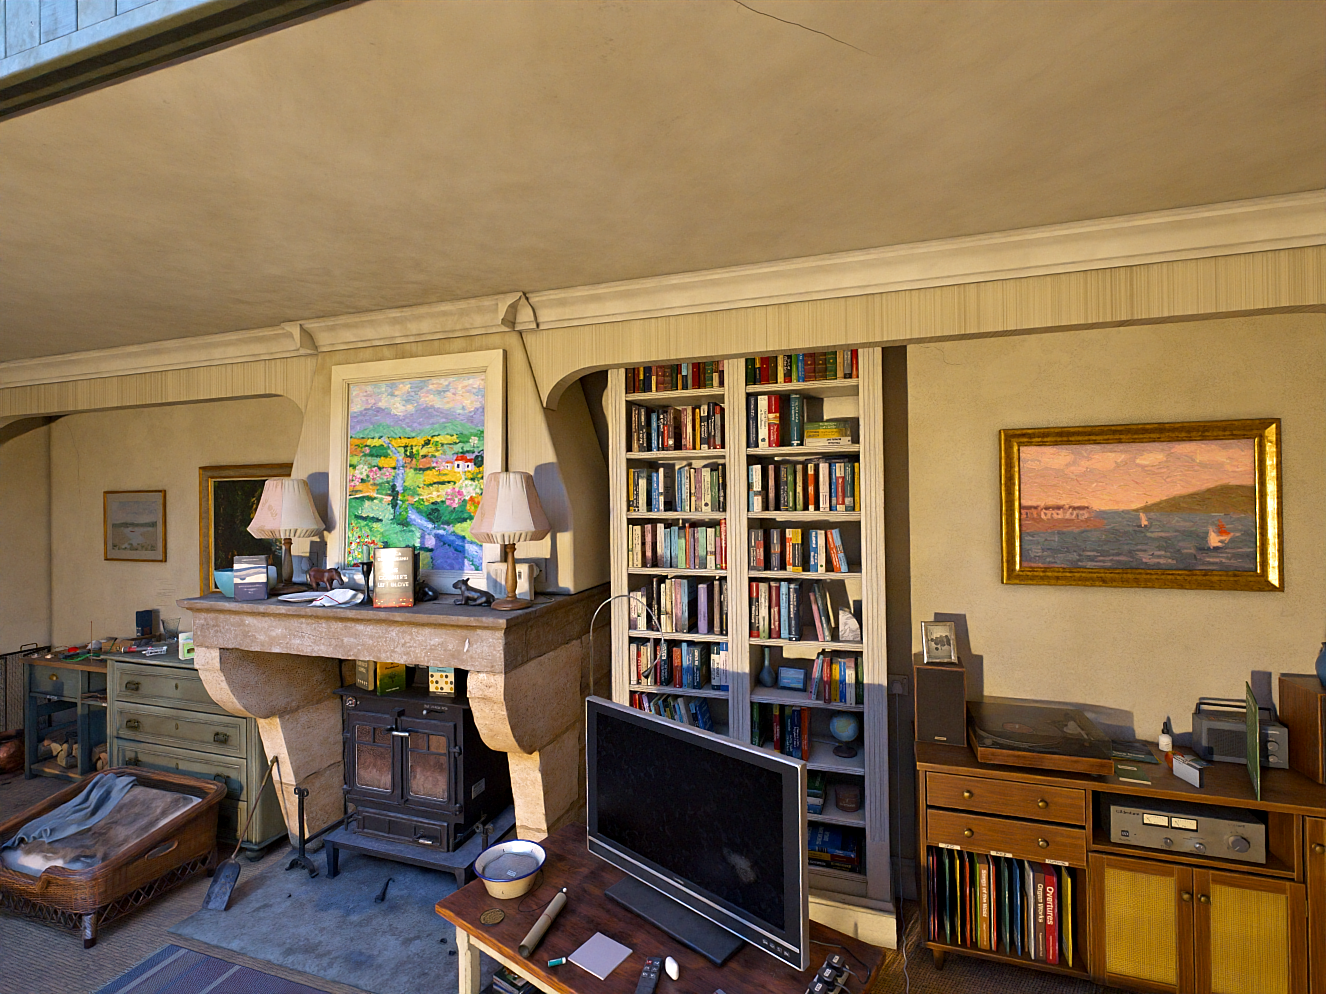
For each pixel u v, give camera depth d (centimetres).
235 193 180.1
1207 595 248.5
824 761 265.8
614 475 293.0
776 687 280.3
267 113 143.0
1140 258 210.0
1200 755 237.5
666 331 264.5
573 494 282.4
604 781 230.4
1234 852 209.6
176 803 297.5
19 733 433.9
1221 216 196.7
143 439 444.2
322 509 319.9
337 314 299.9
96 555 460.0
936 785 235.4
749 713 272.2
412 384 299.8
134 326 315.7
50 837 282.7
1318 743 216.2
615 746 226.3
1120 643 257.7
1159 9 115.5
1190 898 208.2
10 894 270.0
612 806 227.5
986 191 185.1
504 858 226.3
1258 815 222.1
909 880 281.4
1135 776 221.6
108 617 455.7
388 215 195.5
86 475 463.7
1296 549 239.7
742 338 254.2
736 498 274.6
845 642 261.9
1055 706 265.1
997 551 272.2
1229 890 207.4
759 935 184.3
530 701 251.7
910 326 234.1
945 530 278.7
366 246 219.3
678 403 305.9
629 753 221.5
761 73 131.7
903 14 115.9
